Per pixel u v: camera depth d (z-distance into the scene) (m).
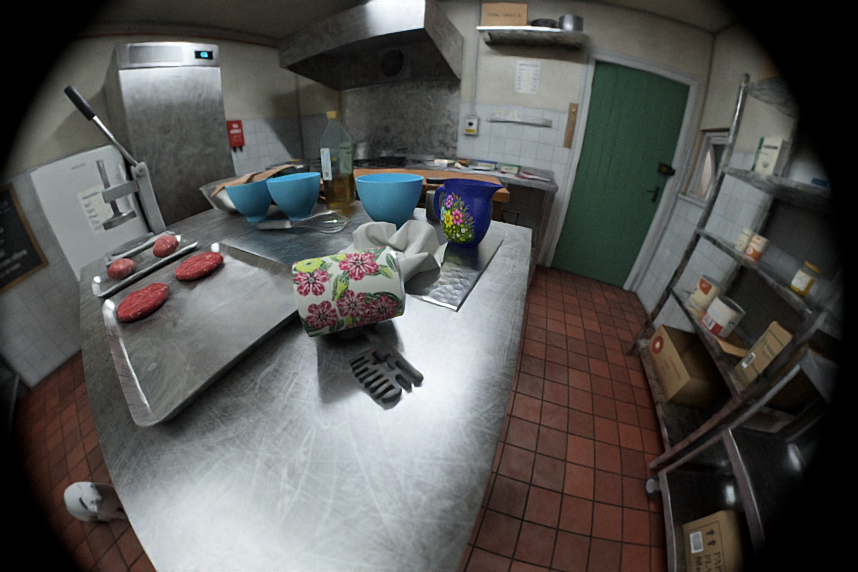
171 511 0.095
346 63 2.021
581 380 1.225
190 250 0.447
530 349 1.441
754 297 0.644
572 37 1.084
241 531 0.100
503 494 0.778
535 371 1.298
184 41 1.097
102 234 0.904
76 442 0.588
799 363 0.220
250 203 0.563
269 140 2.415
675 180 1.394
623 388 1.148
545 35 1.166
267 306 0.291
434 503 0.130
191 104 1.060
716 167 1.082
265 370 0.212
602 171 1.700
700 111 0.996
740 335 0.666
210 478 0.123
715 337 0.665
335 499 0.129
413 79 1.876
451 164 1.870
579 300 1.900
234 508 0.111
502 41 1.419
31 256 0.648
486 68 1.644
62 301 0.929
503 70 1.600
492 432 0.172
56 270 0.855
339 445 0.161
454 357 0.237
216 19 1.129
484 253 0.441
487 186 0.367
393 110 2.188
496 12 1.157
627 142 1.468
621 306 1.839
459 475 0.146
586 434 0.954
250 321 0.265
